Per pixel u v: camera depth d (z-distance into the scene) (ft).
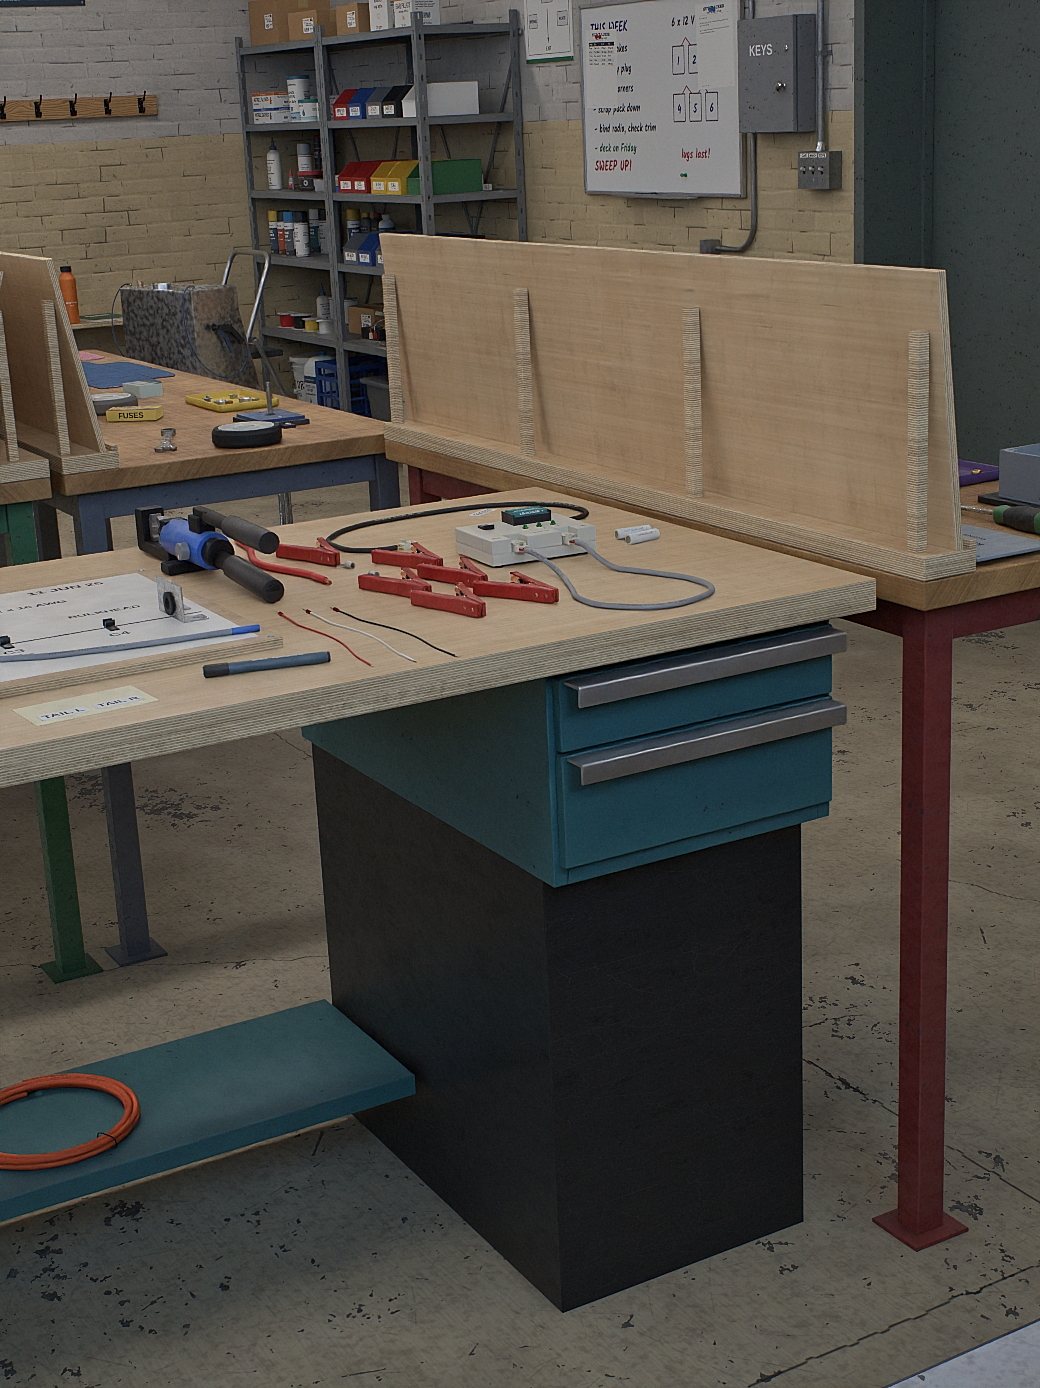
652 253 8.901
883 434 7.844
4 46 28.481
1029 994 10.817
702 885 8.015
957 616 7.894
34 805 14.606
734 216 22.490
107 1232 8.915
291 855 13.372
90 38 29.061
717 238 22.847
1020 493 8.831
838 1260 8.436
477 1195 8.691
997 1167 9.103
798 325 8.121
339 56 30.501
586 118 24.680
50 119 28.972
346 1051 9.229
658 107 23.296
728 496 8.919
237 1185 9.257
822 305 7.948
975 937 11.574
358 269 27.785
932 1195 8.548
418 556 8.194
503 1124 8.322
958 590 7.710
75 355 10.746
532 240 26.464
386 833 8.847
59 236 29.482
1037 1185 8.938
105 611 7.592
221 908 12.527
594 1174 8.071
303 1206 9.052
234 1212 9.029
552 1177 8.005
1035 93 19.383
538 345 10.030
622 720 7.387
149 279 30.312
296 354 31.363
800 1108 8.570
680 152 23.075
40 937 12.210
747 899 8.151
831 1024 10.578
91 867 13.327
